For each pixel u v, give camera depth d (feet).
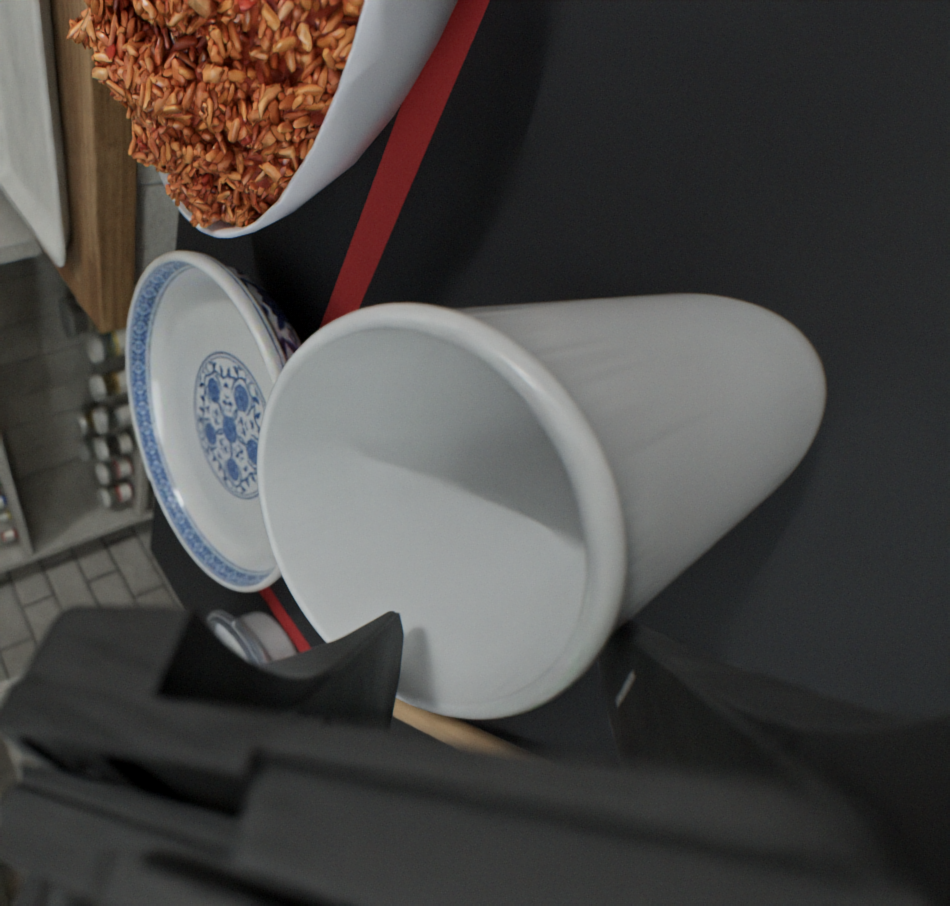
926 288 0.350
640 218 0.468
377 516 0.555
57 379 4.051
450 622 0.489
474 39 0.532
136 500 4.457
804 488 0.437
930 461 0.374
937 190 0.333
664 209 0.451
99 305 1.560
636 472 0.264
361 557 0.552
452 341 0.284
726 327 0.337
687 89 0.414
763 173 0.395
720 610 0.521
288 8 0.425
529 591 0.480
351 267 0.779
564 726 0.736
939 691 0.410
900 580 0.408
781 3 0.360
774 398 0.327
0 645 4.460
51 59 1.197
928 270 0.347
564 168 0.504
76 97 1.186
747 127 0.394
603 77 0.455
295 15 0.430
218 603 1.838
